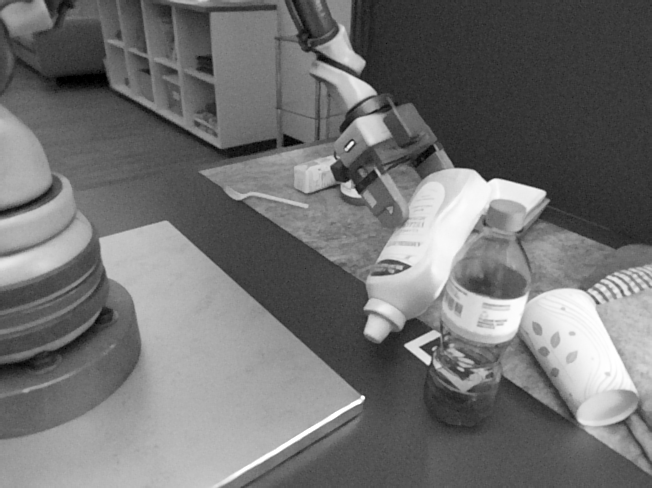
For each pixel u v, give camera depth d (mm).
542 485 394
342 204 839
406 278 459
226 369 469
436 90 975
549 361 464
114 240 674
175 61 3458
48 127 3596
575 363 440
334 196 866
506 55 841
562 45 766
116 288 498
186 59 3217
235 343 501
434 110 993
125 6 3776
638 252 656
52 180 410
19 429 392
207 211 803
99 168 2935
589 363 434
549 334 471
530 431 440
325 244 718
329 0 2607
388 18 1017
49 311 384
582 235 769
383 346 532
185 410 425
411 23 976
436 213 486
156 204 821
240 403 433
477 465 408
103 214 783
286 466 402
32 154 366
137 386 447
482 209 493
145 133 3540
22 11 330
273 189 885
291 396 442
